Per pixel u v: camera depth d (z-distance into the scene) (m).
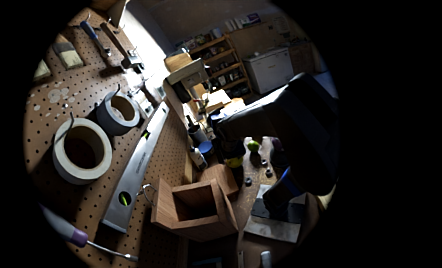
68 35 0.207
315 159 0.072
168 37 2.538
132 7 1.031
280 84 2.285
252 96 2.783
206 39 2.413
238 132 0.257
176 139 0.693
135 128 0.416
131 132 0.390
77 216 0.145
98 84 0.310
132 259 0.144
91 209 0.178
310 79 0.091
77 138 0.211
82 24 0.232
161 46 1.497
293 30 1.853
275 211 0.265
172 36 2.521
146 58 0.826
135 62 0.437
